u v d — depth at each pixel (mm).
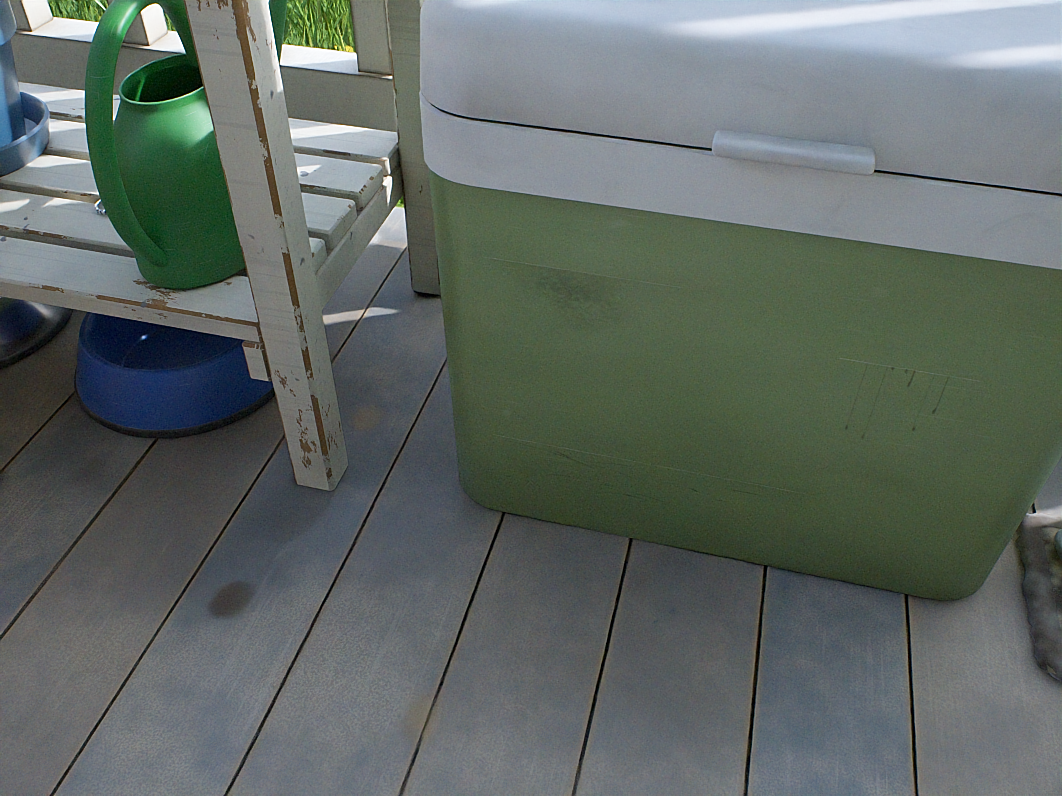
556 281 497
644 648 566
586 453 580
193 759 510
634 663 558
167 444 688
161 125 536
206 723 526
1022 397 473
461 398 584
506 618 580
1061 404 471
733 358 502
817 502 559
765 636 573
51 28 880
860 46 390
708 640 570
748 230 448
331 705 535
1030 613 581
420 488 659
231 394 697
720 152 412
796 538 585
